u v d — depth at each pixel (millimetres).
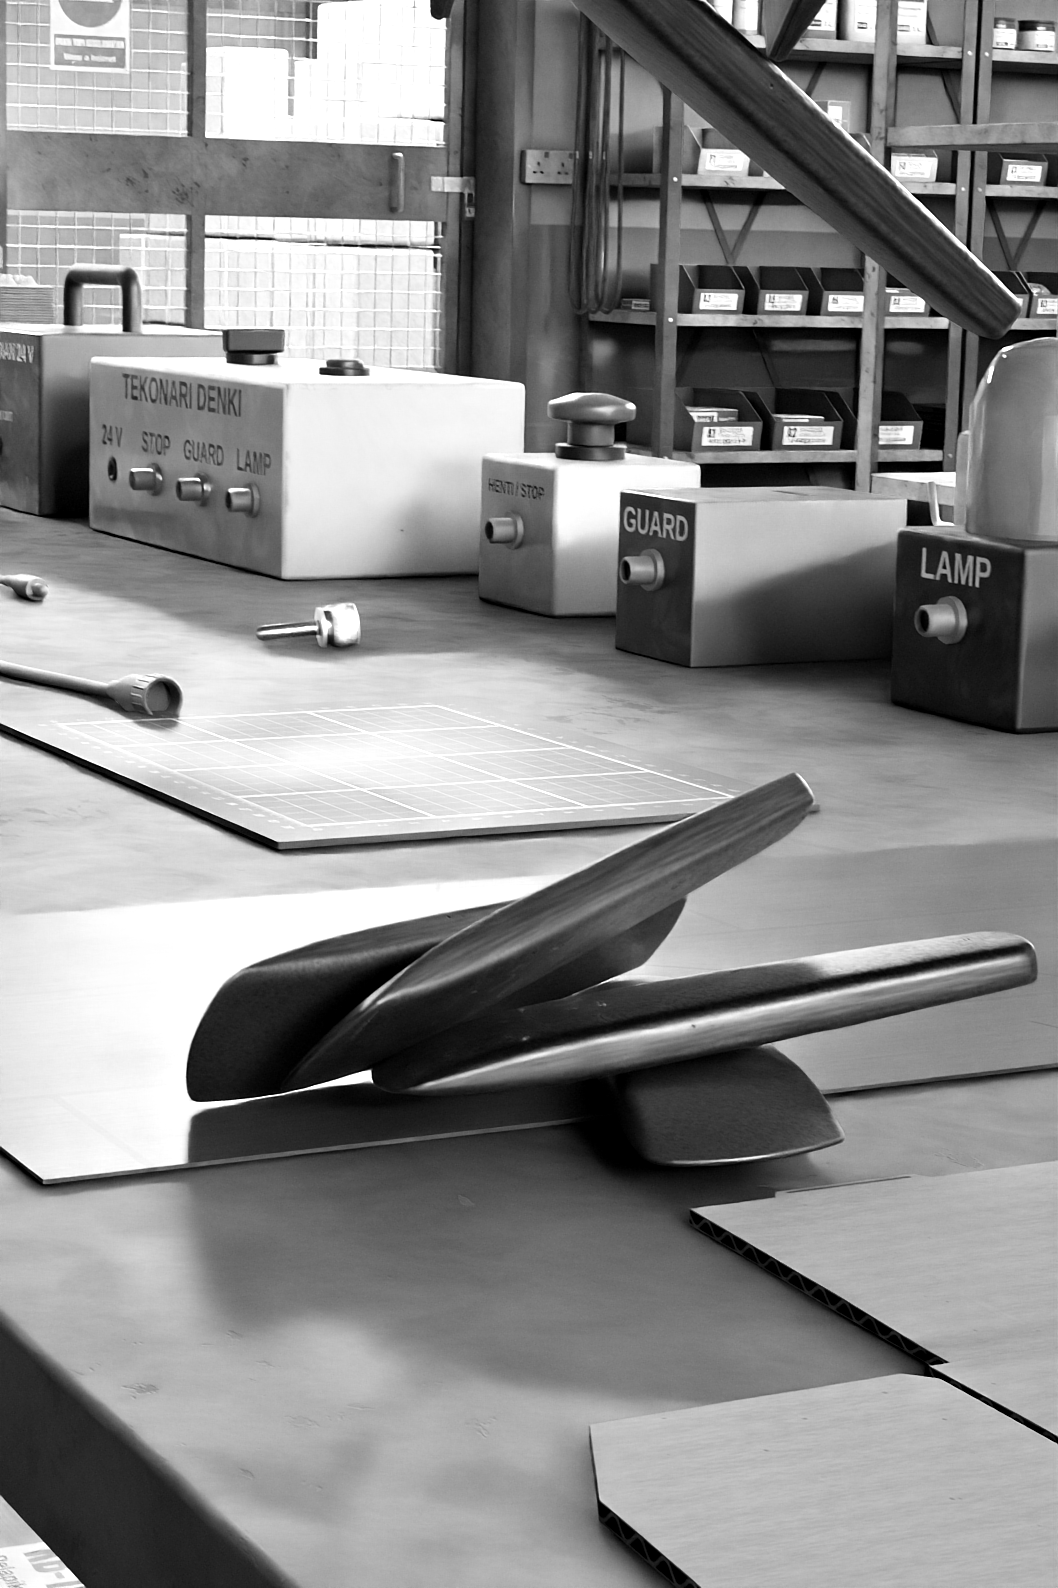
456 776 1010
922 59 8805
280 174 8629
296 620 1422
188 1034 684
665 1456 451
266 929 789
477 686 1231
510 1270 540
